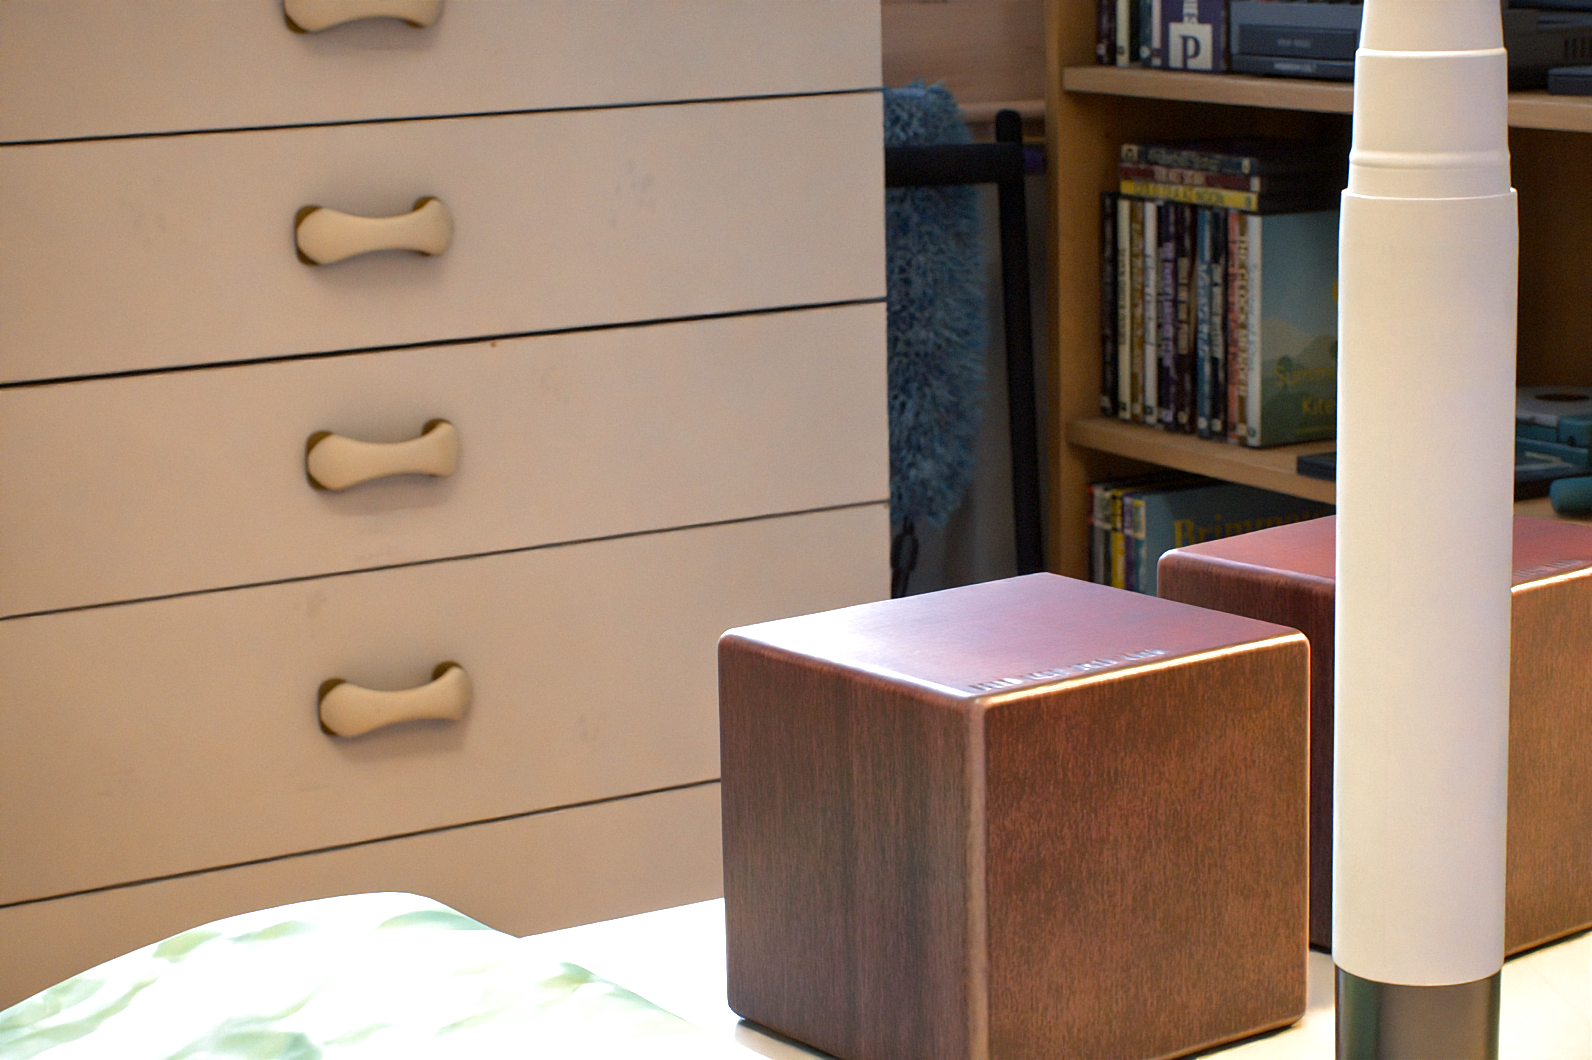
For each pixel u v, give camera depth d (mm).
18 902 2172
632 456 2342
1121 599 521
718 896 2434
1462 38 373
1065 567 2978
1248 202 2756
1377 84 377
